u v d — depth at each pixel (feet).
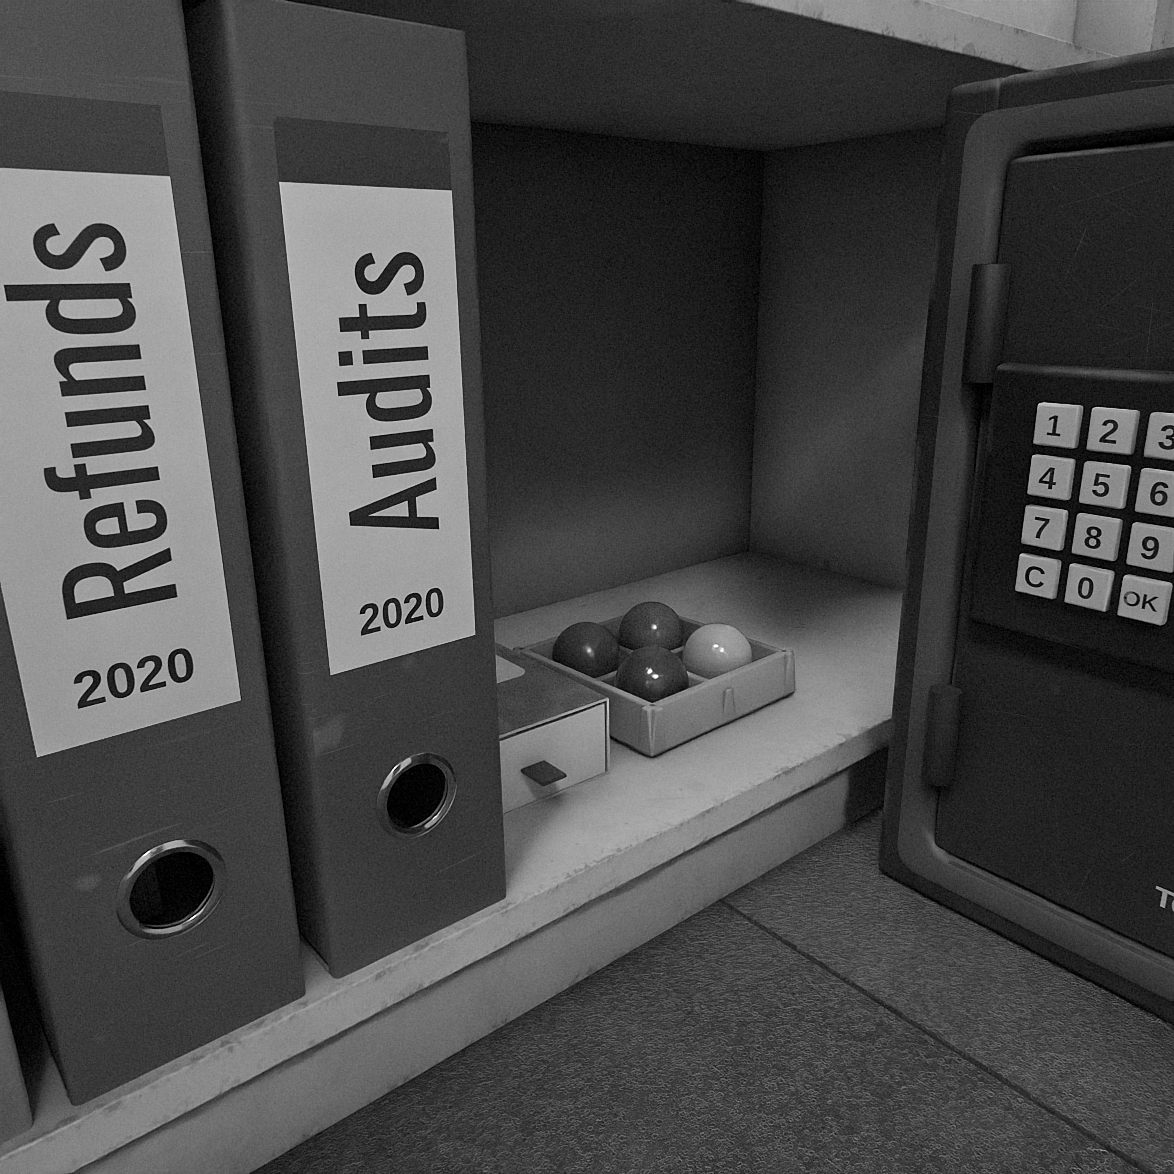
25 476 0.823
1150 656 1.290
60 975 0.939
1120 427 1.250
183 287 0.869
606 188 2.299
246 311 0.940
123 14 0.793
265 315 0.922
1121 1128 1.237
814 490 2.708
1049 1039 1.382
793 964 1.542
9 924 1.150
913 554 1.571
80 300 0.819
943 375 1.464
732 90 1.746
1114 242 1.251
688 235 2.498
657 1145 1.224
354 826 1.119
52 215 0.792
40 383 0.814
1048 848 1.499
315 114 0.909
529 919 1.313
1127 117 1.202
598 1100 1.292
